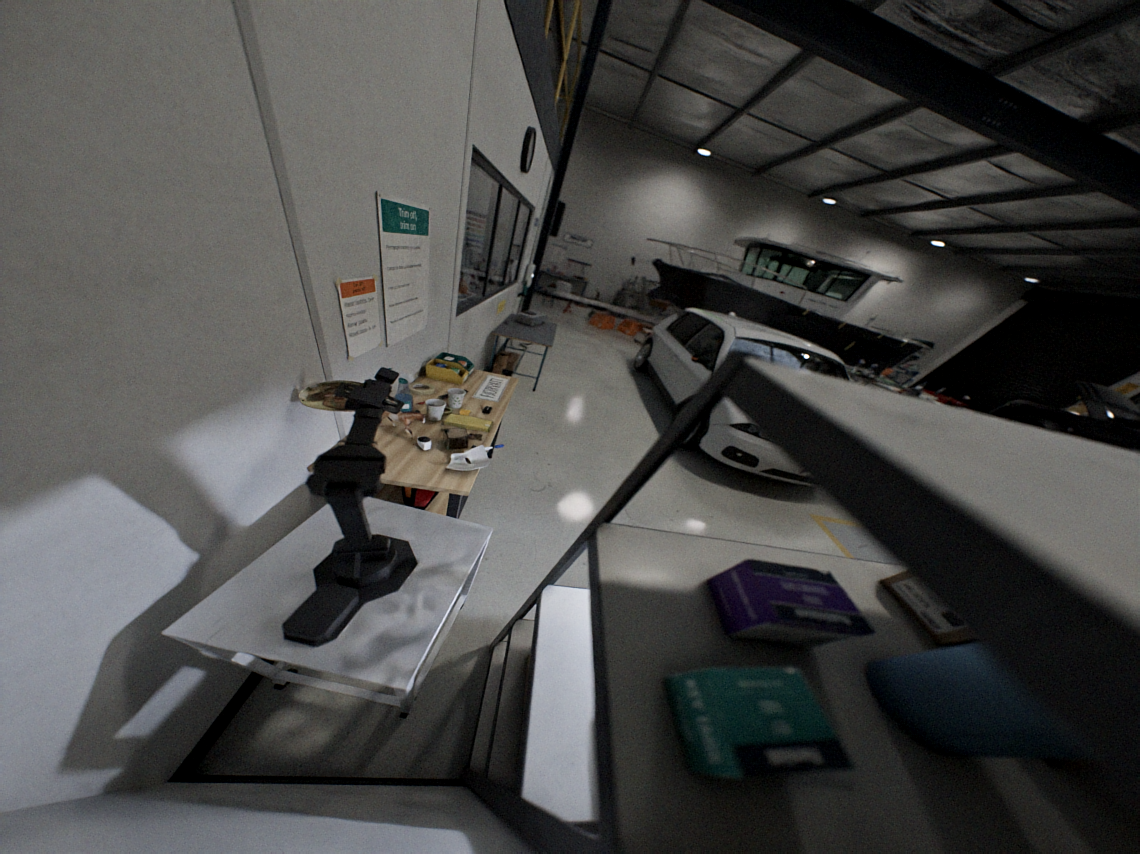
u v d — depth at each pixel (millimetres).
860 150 5950
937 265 9836
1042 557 113
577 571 1804
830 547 2552
